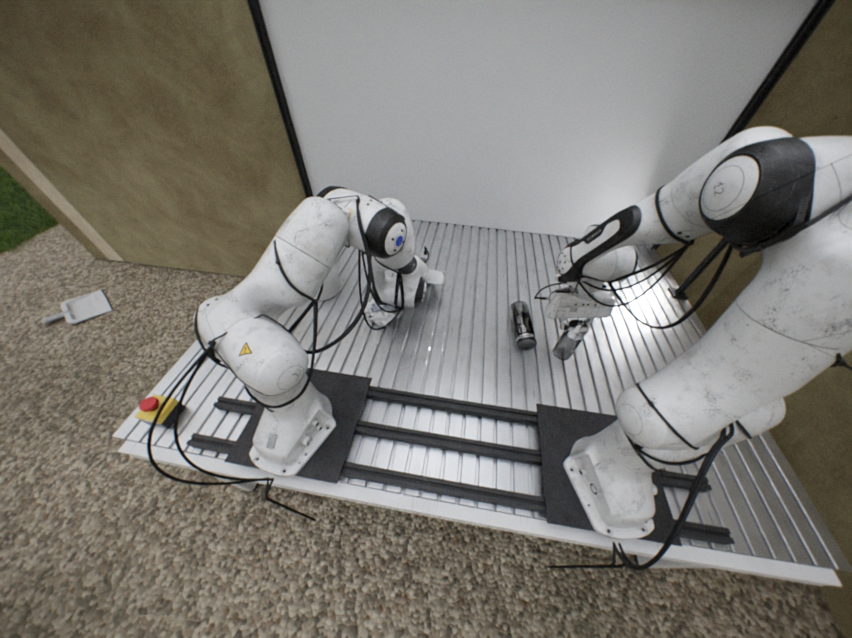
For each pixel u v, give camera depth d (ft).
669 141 3.674
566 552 3.987
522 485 2.333
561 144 3.895
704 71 3.146
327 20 3.322
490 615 3.547
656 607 3.627
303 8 3.274
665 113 3.473
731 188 1.015
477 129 3.919
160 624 3.391
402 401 2.722
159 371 5.691
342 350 3.172
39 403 5.163
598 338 3.398
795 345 1.008
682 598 3.689
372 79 3.681
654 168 3.928
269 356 1.472
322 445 2.381
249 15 3.771
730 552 2.100
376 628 3.442
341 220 1.671
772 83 3.065
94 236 7.389
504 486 2.325
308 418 2.238
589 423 2.575
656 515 2.114
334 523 4.134
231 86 4.422
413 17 3.197
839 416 3.825
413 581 3.741
